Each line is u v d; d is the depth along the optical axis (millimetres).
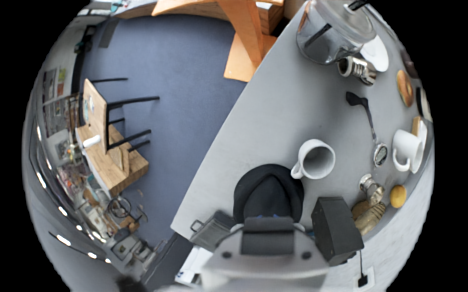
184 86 1151
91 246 2122
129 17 692
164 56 1051
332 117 175
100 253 2786
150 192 2170
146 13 655
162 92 1247
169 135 1452
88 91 675
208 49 928
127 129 1695
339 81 142
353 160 184
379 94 105
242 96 213
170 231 2708
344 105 156
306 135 205
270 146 235
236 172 281
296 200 213
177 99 1232
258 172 241
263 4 332
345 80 136
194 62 1017
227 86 1044
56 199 1380
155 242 4065
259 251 56
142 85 1283
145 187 2167
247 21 309
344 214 170
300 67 160
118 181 1254
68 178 2985
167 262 799
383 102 105
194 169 1539
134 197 2643
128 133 1722
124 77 1245
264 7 343
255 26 353
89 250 1916
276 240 57
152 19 815
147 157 1763
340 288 126
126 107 1521
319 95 169
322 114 180
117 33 959
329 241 141
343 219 161
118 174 1318
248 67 912
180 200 1912
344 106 157
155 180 1929
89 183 1798
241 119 231
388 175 145
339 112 165
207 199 345
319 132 194
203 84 1094
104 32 939
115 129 1797
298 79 171
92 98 674
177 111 1290
